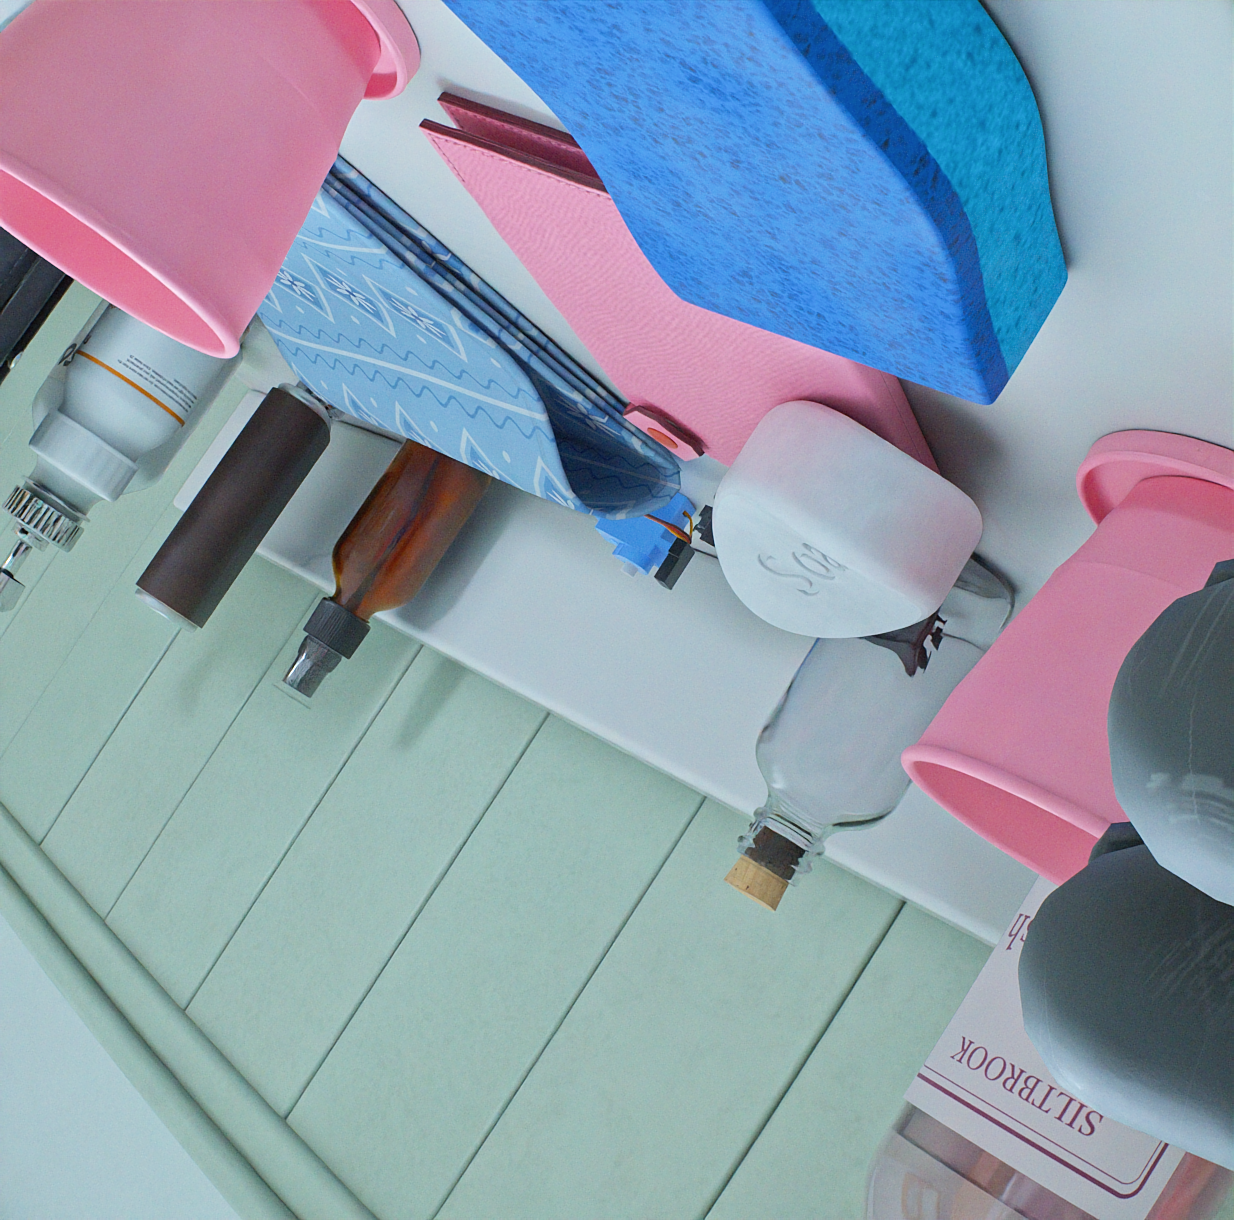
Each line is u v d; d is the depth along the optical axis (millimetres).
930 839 491
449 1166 578
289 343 630
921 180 204
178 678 856
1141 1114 103
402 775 703
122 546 973
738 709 565
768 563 389
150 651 888
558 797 639
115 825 824
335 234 450
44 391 765
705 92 210
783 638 568
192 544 683
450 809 674
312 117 315
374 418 604
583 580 648
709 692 577
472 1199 564
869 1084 494
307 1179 608
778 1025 525
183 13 296
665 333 372
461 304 458
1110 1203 312
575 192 324
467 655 670
